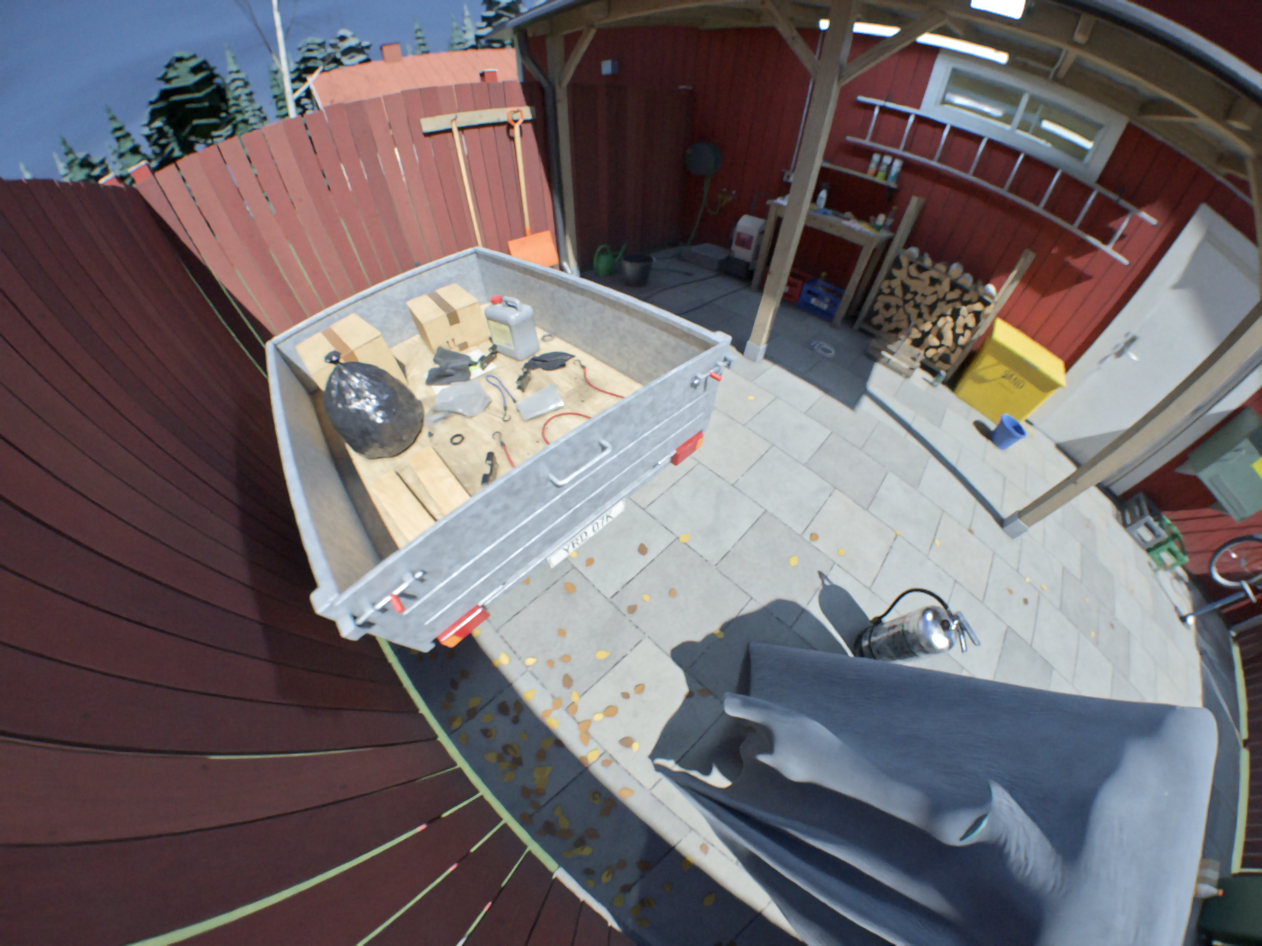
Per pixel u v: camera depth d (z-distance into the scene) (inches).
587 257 116.65
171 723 9.28
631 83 93.80
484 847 24.94
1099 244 38.25
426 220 70.66
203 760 9.72
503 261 52.31
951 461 70.23
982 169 51.06
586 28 43.36
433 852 19.49
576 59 51.66
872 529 59.03
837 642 47.66
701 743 40.32
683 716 42.38
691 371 33.22
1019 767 12.49
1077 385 64.11
